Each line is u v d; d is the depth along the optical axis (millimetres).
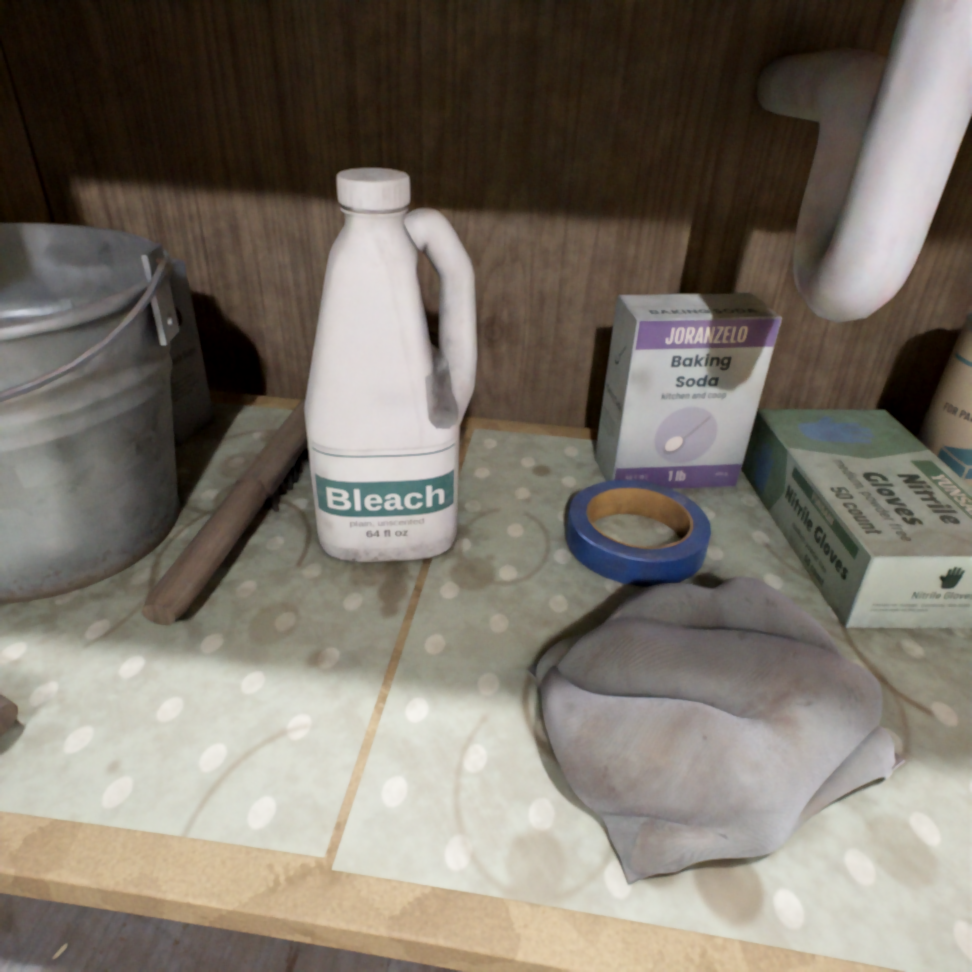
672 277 654
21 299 557
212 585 500
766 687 374
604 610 492
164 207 690
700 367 561
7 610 475
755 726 366
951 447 575
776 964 314
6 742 393
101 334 420
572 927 323
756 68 564
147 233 706
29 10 620
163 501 528
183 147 658
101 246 539
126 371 448
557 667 420
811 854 355
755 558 545
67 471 445
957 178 584
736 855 336
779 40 553
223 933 487
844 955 318
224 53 613
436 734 404
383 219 429
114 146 667
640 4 554
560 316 688
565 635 471
